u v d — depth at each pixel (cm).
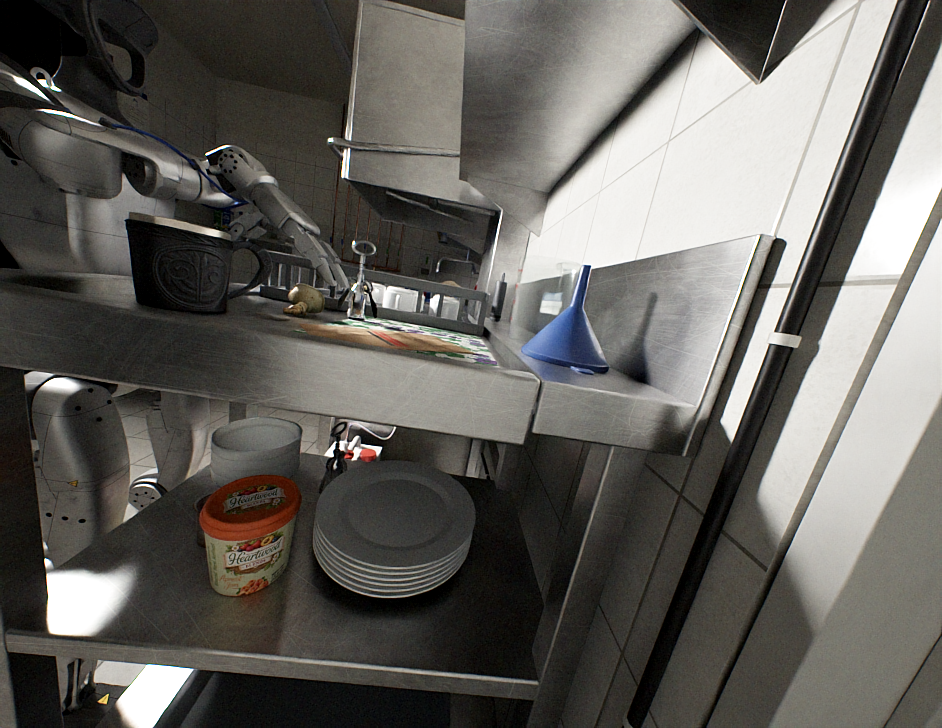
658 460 33.5
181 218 288.9
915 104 18.2
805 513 20.1
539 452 69.6
